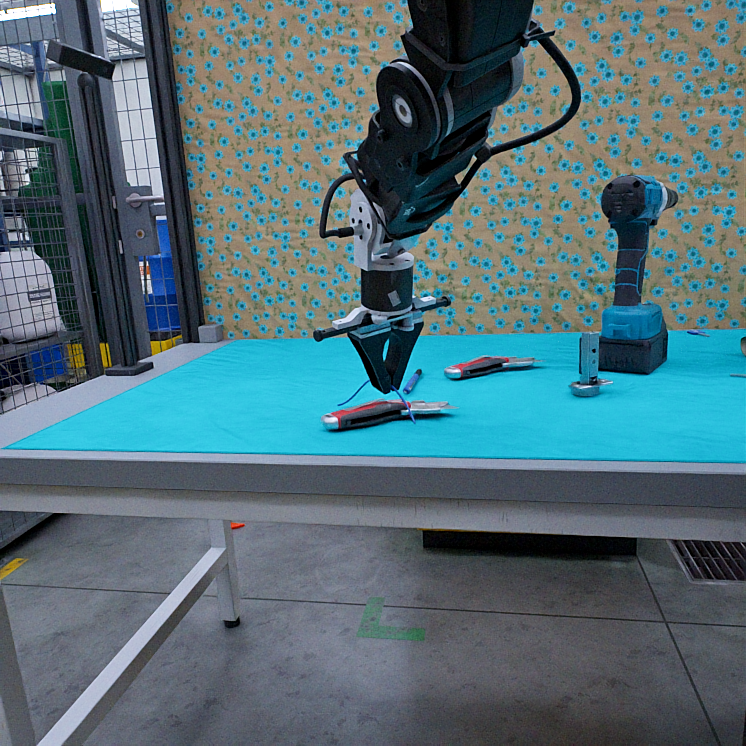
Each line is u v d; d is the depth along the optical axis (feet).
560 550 5.785
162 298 16.264
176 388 3.153
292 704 4.133
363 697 4.158
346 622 4.957
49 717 4.145
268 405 2.746
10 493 2.367
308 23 3.915
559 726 3.828
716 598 4.983
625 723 3.821
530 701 4.039
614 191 2.725
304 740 3.836
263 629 4.931
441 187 1.683
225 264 4.410
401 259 2.102
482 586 5.333
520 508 1.973
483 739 3.765
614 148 3.741
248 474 2.103
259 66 4.037
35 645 4.900
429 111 1.274
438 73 1.219
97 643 4.879
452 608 5.055
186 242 4.293
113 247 3.430
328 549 6.099
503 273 4.044
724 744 3.631
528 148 3.835
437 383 2.949
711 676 4.161
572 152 3.792
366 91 3.944
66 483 2.263
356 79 3.938
